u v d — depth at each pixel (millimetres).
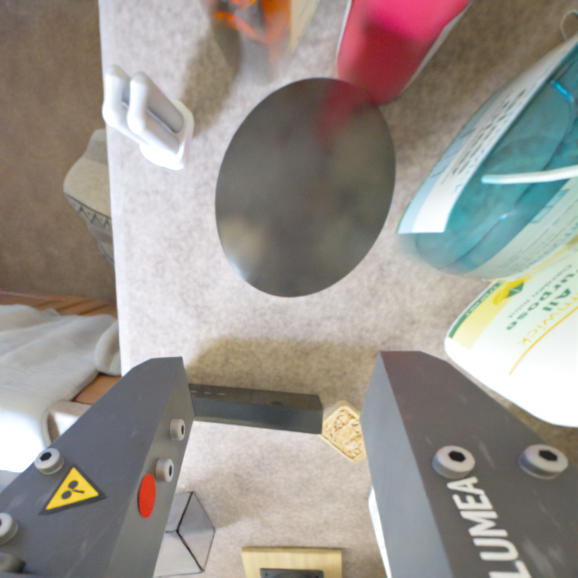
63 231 1155
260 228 175
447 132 217
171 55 229
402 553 67
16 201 1138
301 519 427
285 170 160
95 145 872
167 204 278
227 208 176
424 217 193
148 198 279
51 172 1066
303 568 459
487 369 217
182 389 101
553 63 135
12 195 1131
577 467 58
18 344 608
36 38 898
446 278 259
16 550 63
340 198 163
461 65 200
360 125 150
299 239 175
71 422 432
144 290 321
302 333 307
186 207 276
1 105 1000
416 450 65
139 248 301
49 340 596
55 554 61
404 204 242
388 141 154
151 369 98
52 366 533
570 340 166
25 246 1214
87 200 870
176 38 224
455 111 211
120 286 324
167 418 88
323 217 167
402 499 69
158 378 94
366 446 96
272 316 306
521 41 189
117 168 272
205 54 225
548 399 175
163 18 220
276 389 342
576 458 307
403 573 66
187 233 286
